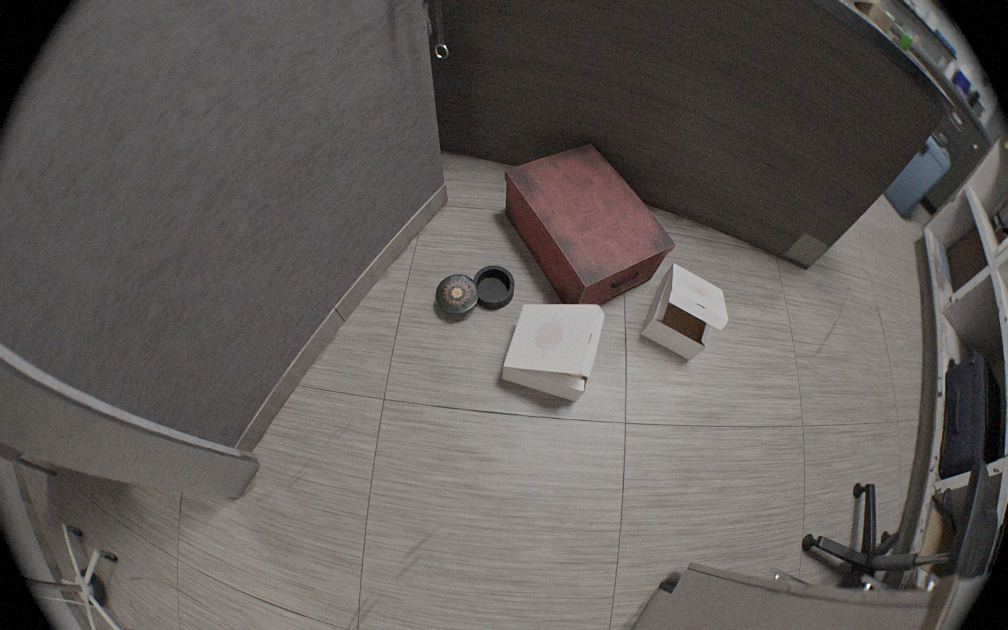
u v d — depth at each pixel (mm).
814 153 783
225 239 552
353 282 994
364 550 818
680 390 997
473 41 871
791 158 837
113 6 144
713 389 1000
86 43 142
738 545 831
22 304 205
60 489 712
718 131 880
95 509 729
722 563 814
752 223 1111
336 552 810
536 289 1097
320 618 734
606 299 1070
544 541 847
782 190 945
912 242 1331
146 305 445
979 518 272
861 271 1203
